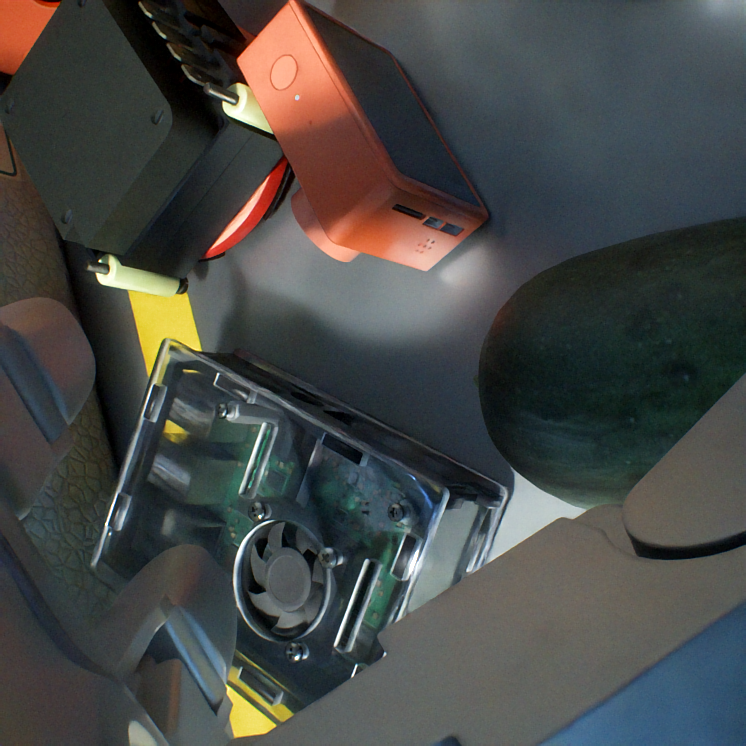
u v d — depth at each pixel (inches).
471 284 10.00
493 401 7.64
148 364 12.58
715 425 3.40
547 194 9.59
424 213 9.19
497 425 7.69
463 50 10.28
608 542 3.07
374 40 10.96
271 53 9.53
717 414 3.47
